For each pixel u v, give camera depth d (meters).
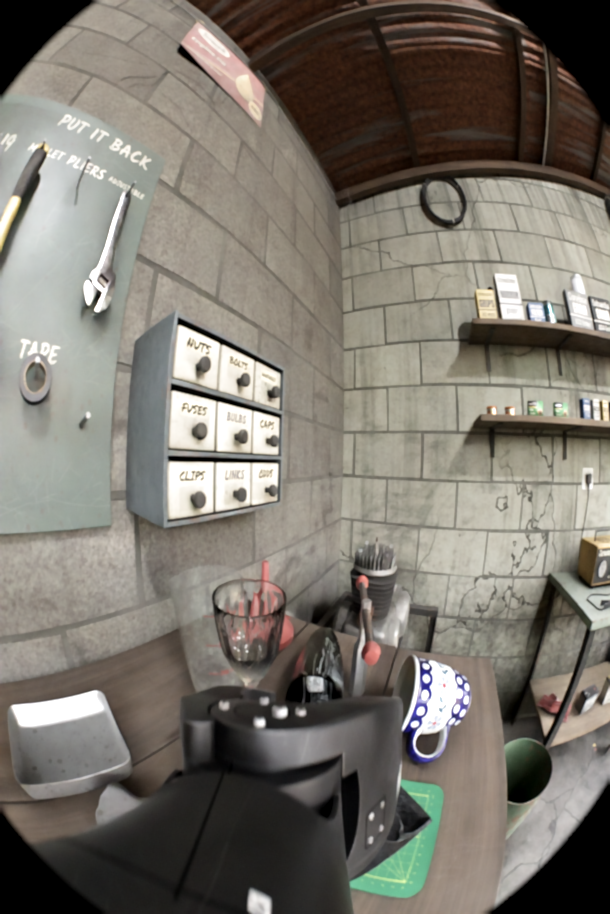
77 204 0.229
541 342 0.750
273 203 0.758
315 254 1.053
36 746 0.084
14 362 0.192
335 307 1.258
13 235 0.137
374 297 1.266
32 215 0.157
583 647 0.331
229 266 0.603
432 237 1.077
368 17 0.261
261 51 0.491
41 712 0.126
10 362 0.185
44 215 0.179
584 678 0.411
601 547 0.435
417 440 1.153
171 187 0.413
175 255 0.456
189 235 0.480
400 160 1.045
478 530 0.978
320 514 1.112
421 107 0.674
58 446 0.271
